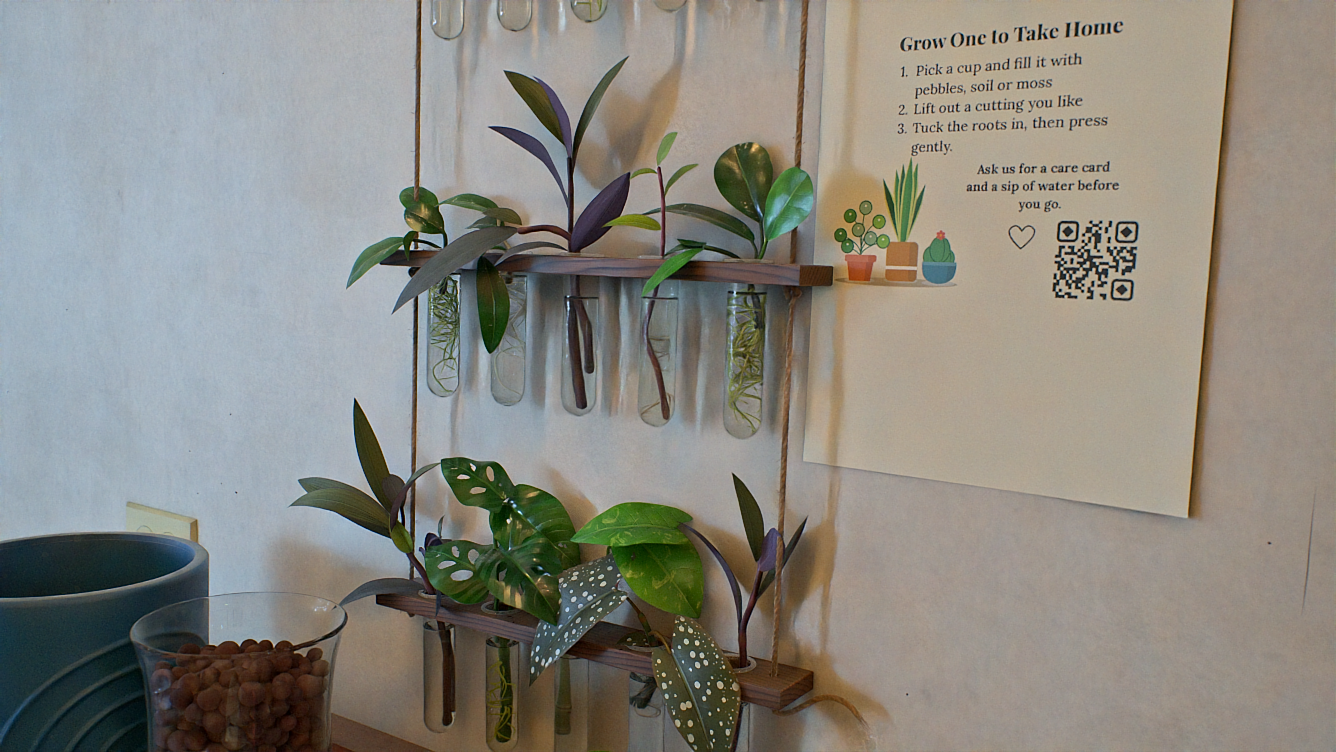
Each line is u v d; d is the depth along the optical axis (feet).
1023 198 1.978
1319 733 1.774
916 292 2.100
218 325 3.335
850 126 2.154
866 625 2.201
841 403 2.201
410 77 2.820
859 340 2.172
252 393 3.263
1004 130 1.990
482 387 2.746
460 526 2.817
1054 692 2.002
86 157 3.679
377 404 2.963
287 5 3.068
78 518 3.845
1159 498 1.873
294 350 3.143
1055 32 1.930
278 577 3.246
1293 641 1.785
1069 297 1.943
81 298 3.750
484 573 2.484
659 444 2.456
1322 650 1.764
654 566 2.382
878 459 2.162
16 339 4.007
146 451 3.589
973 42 2.011
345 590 3.082
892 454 2.146
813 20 2.187
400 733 2.989
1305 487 1.763
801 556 2.273
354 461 3.029
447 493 2.836
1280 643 1.796
